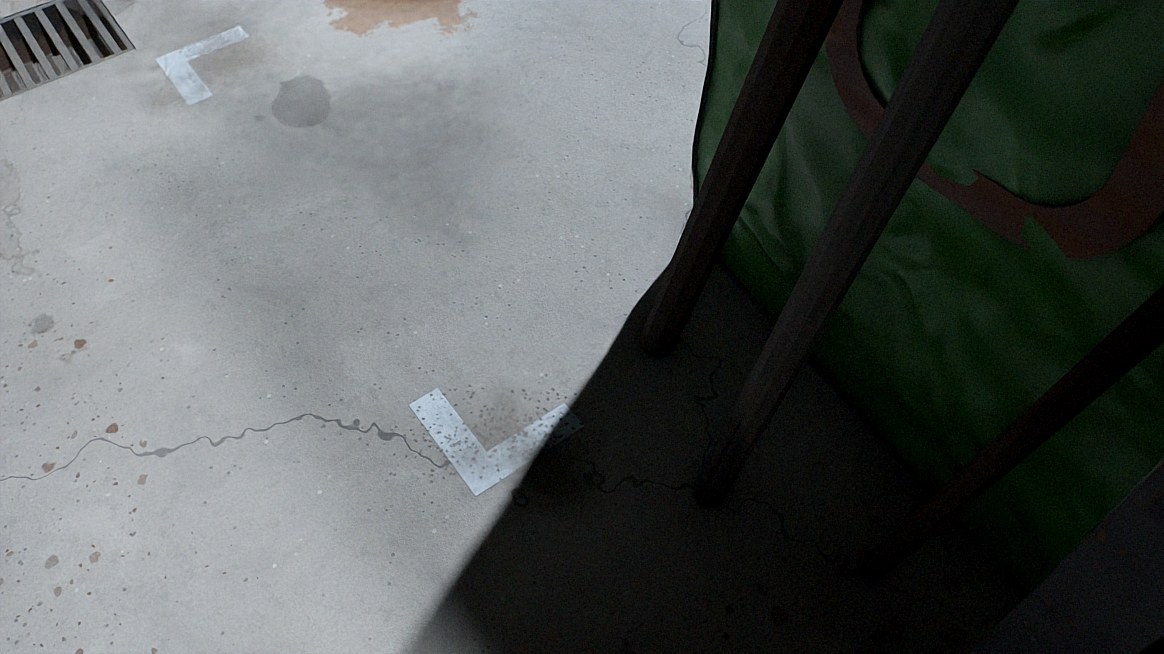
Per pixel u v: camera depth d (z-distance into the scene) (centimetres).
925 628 54.5
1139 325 35.3
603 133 82.3
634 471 61.4
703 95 62.9
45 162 81.6
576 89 86.2
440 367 67.0
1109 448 44.7
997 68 40.7
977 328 48.8
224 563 58.1
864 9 46.0
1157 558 27.5
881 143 33.4
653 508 59.7
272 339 68.9
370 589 56.8
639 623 55.1
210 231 76.0
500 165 80.0
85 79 88.8
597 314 69.7
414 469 61.9
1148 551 27.7
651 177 78.7
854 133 50.7
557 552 58.0
